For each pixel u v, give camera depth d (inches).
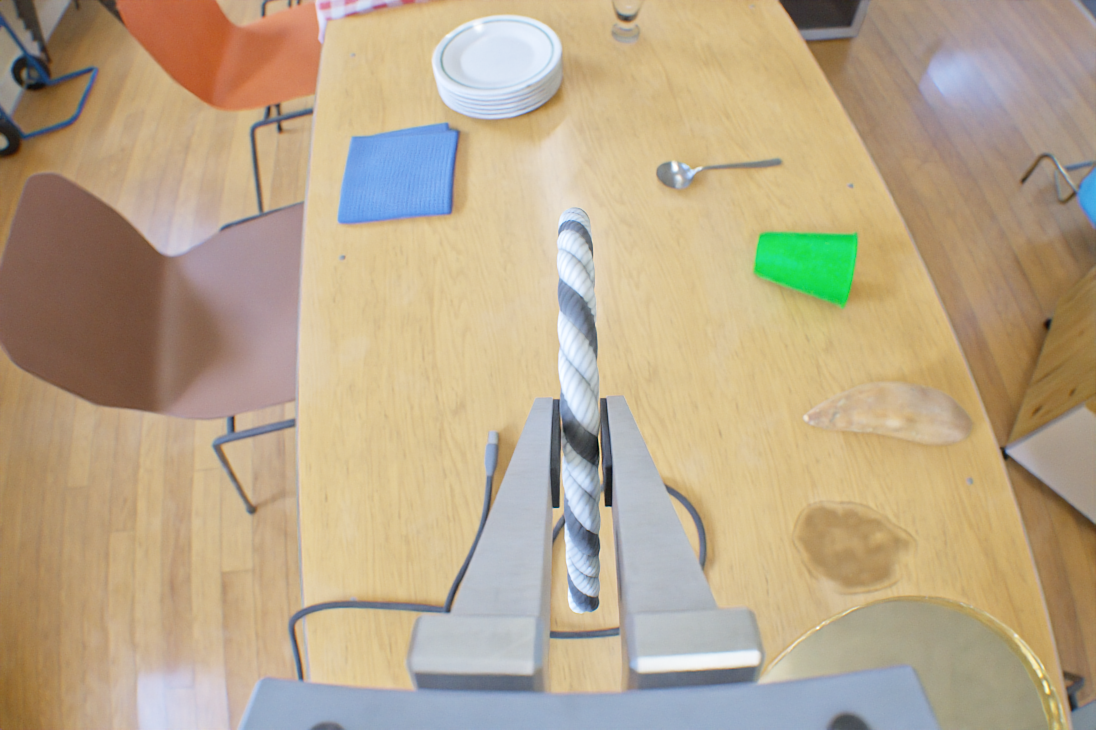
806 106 31.15
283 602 48.77
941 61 73.71
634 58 32.85
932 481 22.86
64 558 50.15
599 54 33.06
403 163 29.71
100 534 51.16
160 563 50.09
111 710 44.47
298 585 49.35
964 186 64.36
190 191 67.70
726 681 3.64
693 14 34.56
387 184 29.20
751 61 32.68
